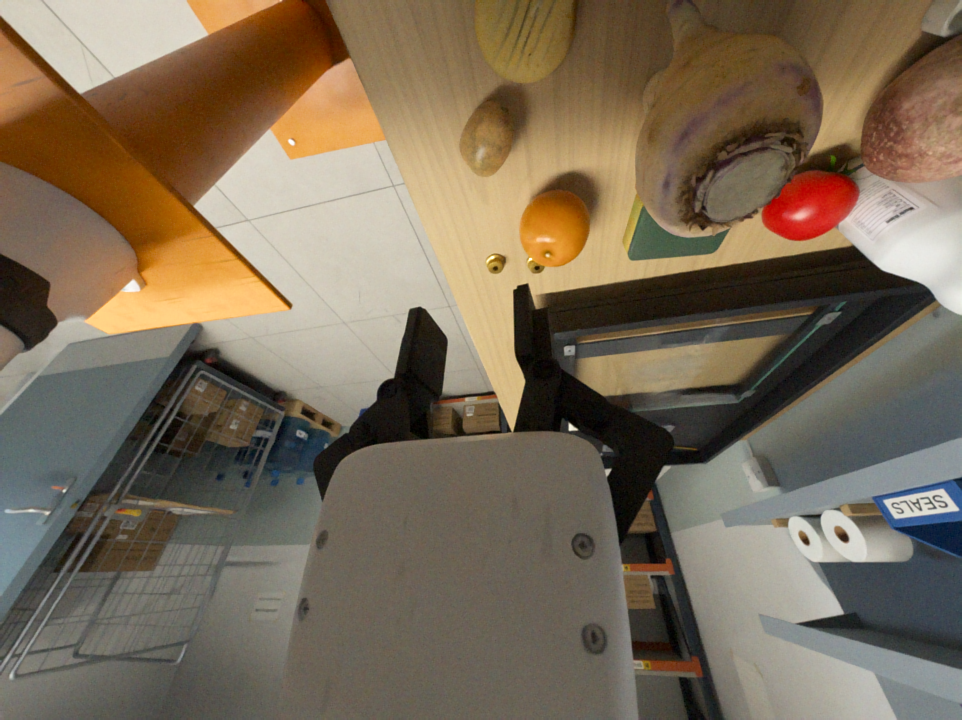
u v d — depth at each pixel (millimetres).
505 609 73
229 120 496
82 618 1875
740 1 202
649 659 1495
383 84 236
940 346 465
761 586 973
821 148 274
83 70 878
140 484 2207
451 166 285
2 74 236
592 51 221
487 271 388
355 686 74
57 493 1274
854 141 270
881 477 392
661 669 1458
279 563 2550
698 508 1356
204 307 451
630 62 226
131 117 380
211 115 467
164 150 400
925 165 211
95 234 330
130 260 371
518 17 198
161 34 819
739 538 1064
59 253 307
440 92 240
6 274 274
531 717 63
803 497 522
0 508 1296
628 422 102
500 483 89
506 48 211
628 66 228
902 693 567
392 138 266
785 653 897
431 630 74
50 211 302
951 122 190
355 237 1332
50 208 302
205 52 499
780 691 941
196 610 2446
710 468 1207
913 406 509
